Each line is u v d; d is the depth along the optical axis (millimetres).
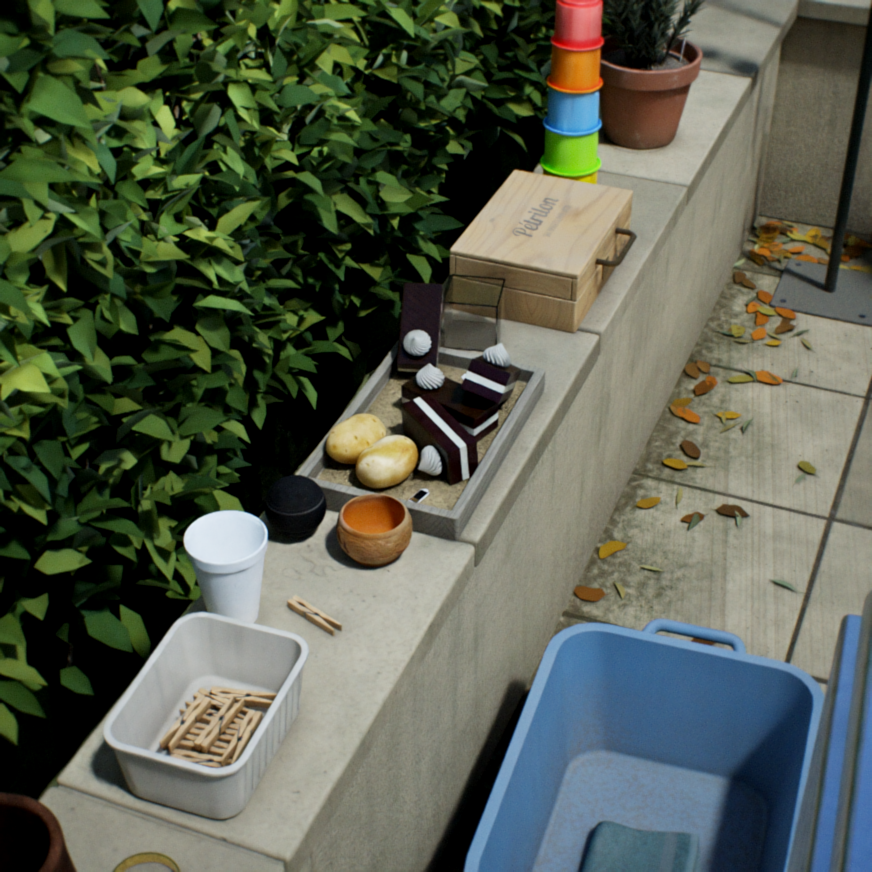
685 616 2502
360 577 1751
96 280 1769
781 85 3435
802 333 3207
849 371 3089
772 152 3532
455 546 1796
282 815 1470
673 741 2205
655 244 2398
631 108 2604
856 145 3121
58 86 1447
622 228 2309
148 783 1457
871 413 2969
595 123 2394
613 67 2563
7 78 1384
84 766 1520
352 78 2380
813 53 3366
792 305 3283
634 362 2603
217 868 1417
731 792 2187
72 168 1663
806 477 2805
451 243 3311
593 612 2510
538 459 1991
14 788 2087
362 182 2348
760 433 2918
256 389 2329
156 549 1905
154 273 1906
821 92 3408
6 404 1639
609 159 2631
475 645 2019
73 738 2214
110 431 2122
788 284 3355
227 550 1686
